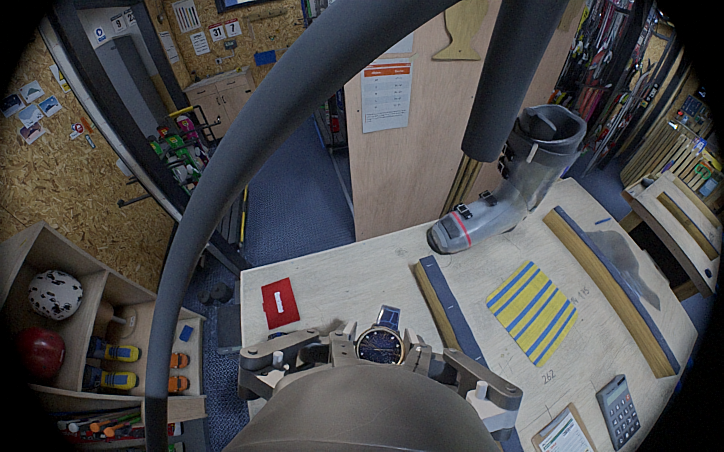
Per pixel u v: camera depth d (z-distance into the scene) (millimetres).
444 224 504
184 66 2215
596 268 413
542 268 474
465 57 664
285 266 529
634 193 815
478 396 73
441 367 109
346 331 142
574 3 496
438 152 1032
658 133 1294
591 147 2587
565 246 507
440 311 396
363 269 516
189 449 707
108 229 987
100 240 906
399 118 821
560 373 306
